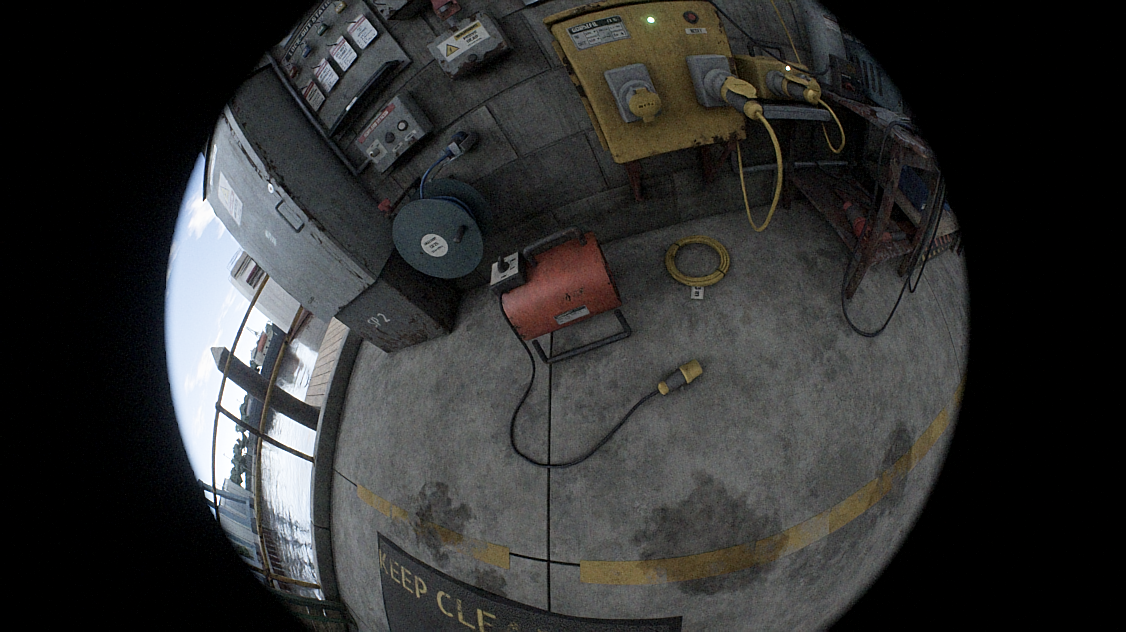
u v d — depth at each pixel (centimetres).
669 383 61.8
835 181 51.6
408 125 51.6
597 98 39.8
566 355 82.1
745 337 62.0
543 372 84.4
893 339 31.7
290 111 27.2
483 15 27.6
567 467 64.5
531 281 67.4
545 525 56.7
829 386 42.4
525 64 46.8
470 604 43.9
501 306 65.3
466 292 128.6
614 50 30.1
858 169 44.0
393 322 108.0
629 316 82.2
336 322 386.2
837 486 27.6
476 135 64.3
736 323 65.3
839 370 42.2
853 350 41.4
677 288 79.9
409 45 32.9
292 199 41.4
